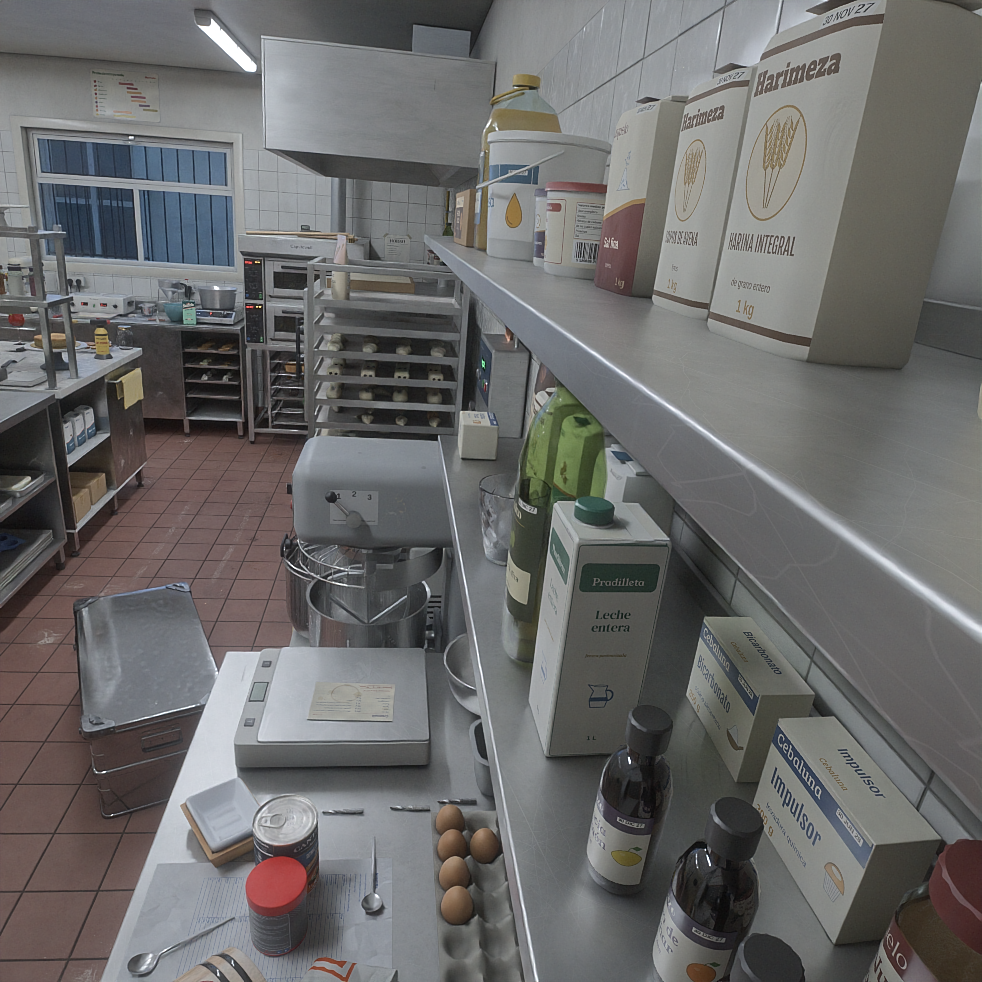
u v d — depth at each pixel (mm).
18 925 1748
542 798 507
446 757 1232
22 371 3428
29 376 3328
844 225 313
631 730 407
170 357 5295
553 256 805
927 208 315
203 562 3663
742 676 535
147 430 5633
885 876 394
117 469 4038
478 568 840
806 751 452
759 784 502
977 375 352
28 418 3187
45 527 3389
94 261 5639
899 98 294
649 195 584
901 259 322
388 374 3031
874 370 333
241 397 5499
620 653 518
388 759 1188
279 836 912
